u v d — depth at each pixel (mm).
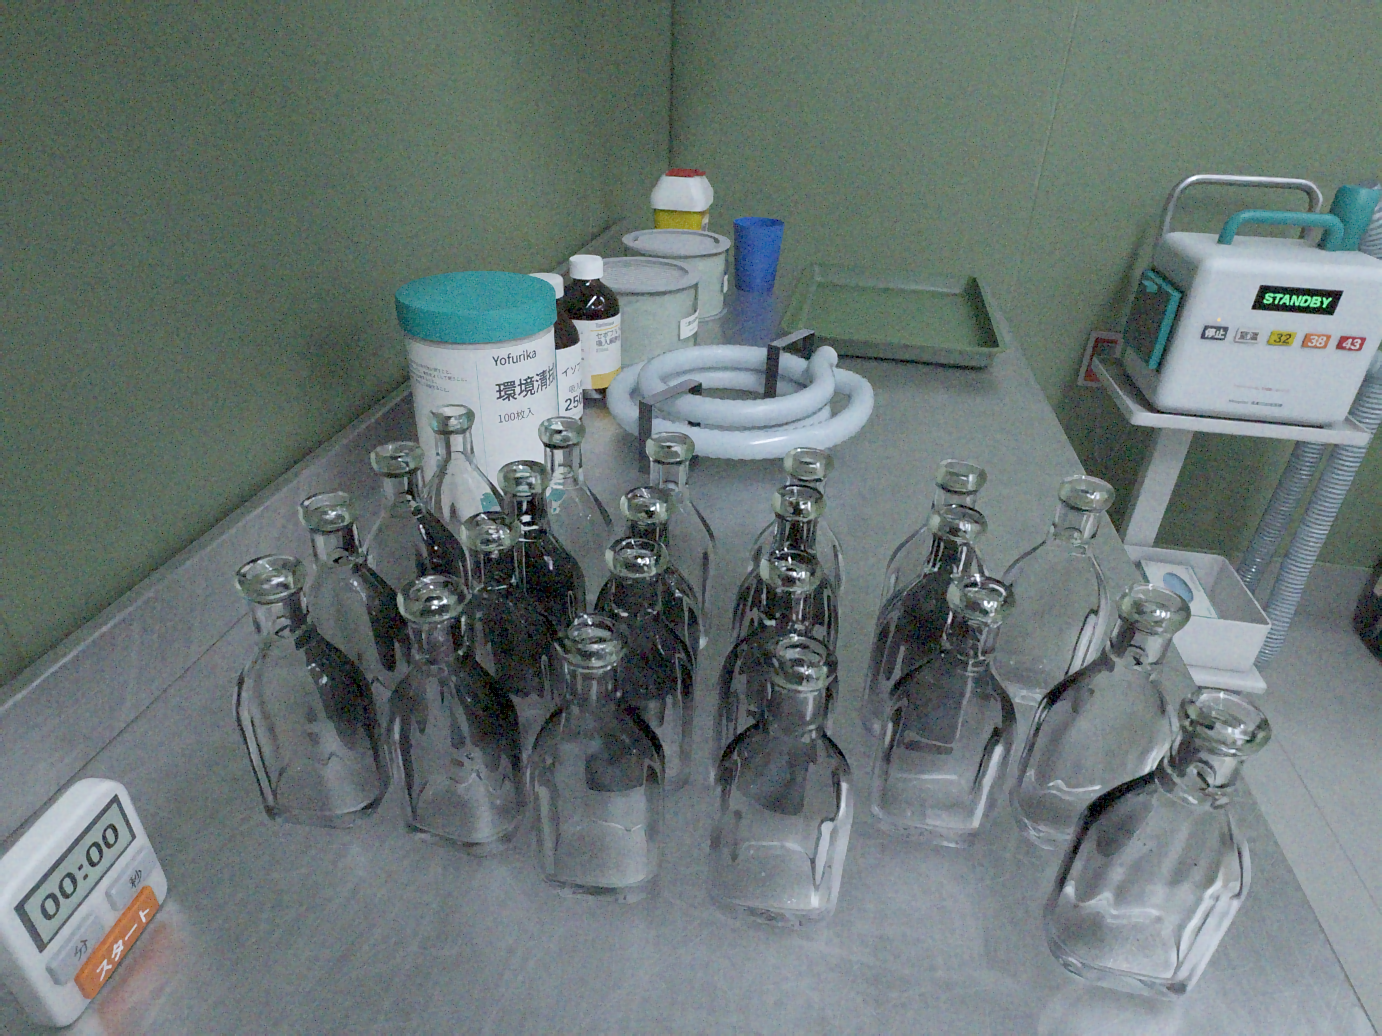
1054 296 1736
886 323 1106
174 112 453
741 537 628
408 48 681
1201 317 1331
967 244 1717
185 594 473
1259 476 1843
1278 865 388
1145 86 1529
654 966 338
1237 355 1349
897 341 954
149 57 433
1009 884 376
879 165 1674
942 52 1561
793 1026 319
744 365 853
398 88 673
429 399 586
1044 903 368
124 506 450
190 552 481
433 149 742
